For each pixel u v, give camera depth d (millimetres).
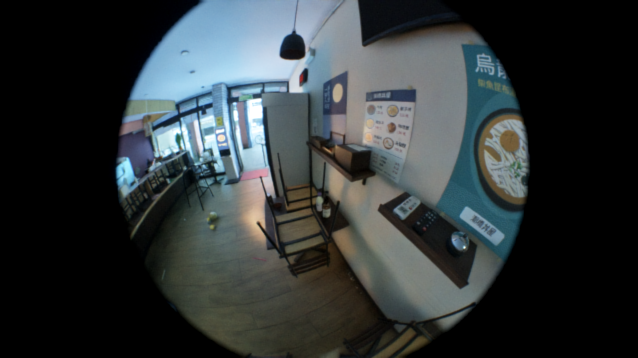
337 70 718
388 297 458
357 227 842
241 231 1429
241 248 1166
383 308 470
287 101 1279
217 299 397
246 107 4931
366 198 709
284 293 750
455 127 204
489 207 98
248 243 1269
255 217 1748
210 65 909
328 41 692
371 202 667
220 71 1262
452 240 156
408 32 185
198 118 2041
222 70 1261
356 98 627
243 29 512
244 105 4837
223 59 938
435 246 183
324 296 757
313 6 401
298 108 1371
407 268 384
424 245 195
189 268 523
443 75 175
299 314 545
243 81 2227
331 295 766
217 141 2221
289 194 1200
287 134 1458
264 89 2646
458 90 151
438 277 204
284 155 1557
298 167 1717
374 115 534
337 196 1107
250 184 2674
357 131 691
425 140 323
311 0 320
